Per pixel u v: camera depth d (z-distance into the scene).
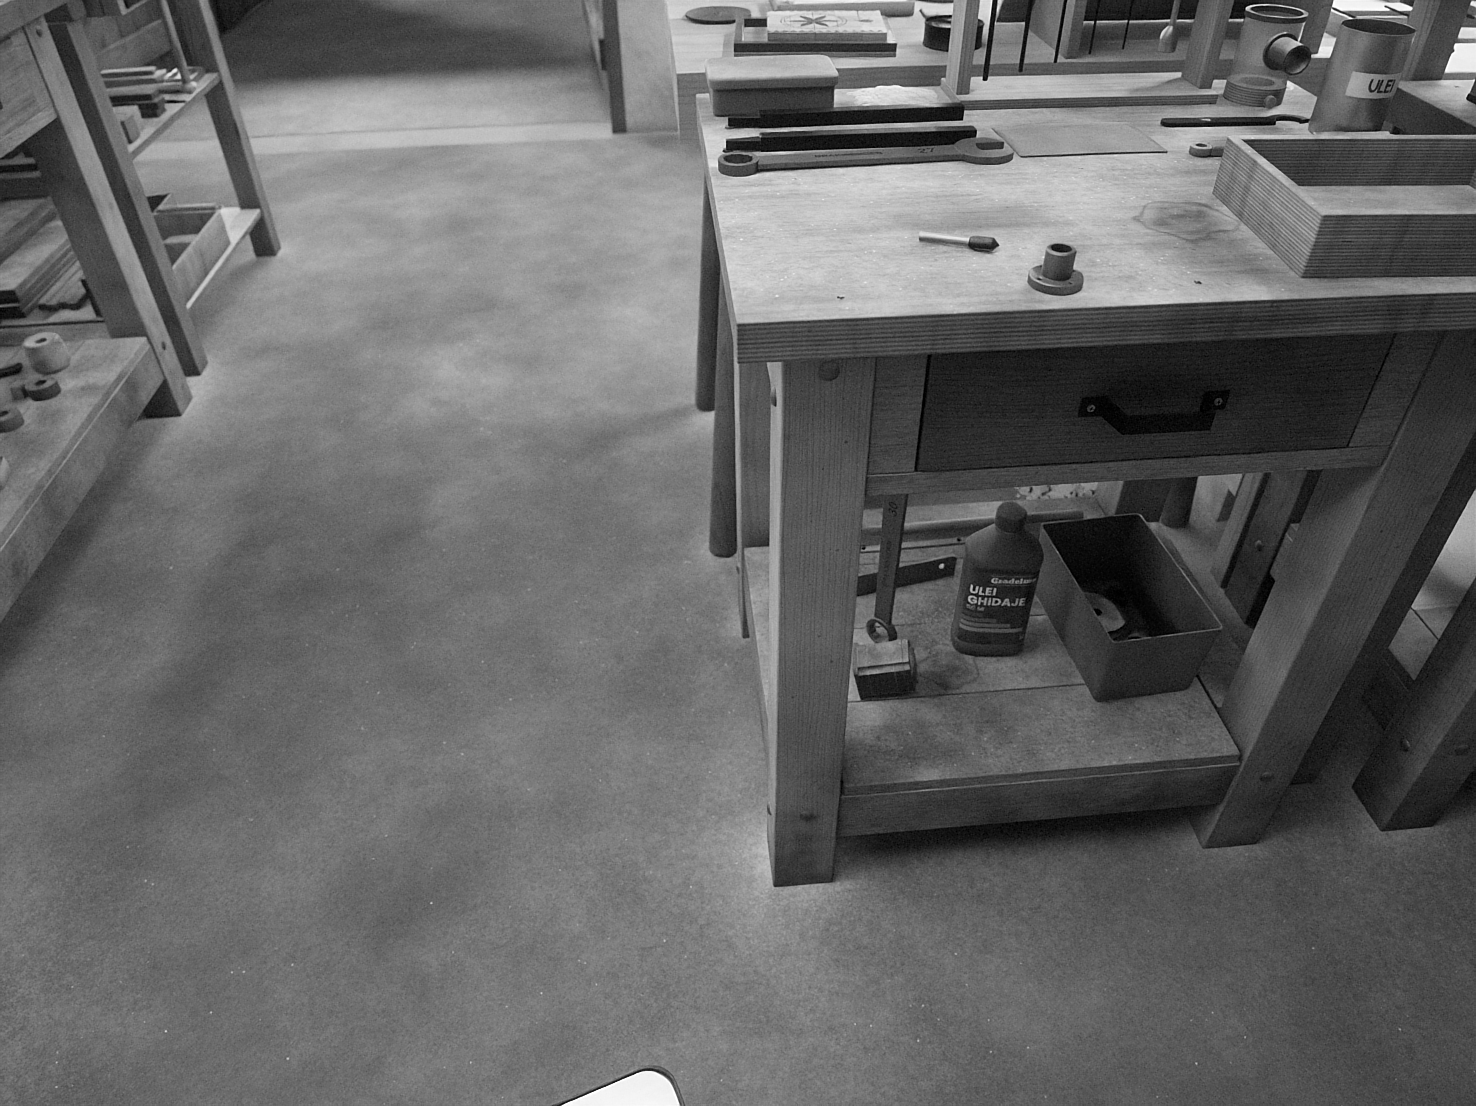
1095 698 1.329
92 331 2.151
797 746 1.169
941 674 1.373
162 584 1.828
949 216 0.936
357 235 3.024
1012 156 1.047
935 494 2.015
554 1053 1.187
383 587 1.817
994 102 1.175
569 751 1.531
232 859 1.389
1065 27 1.341
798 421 0.888
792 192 0.984
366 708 1.599
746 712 1.588
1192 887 1.346
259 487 2.052
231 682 1.643
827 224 0.923
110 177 2.090
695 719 1.577
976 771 1.248
